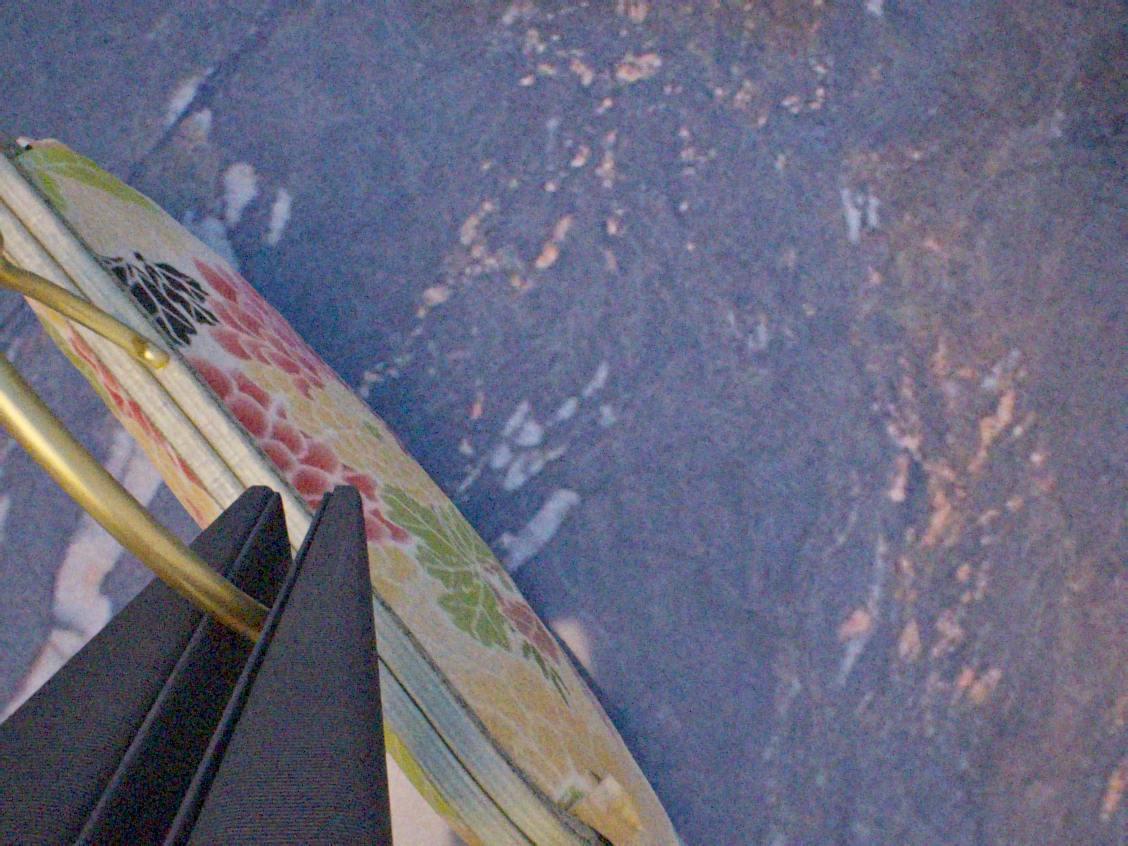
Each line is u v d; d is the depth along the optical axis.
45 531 0.304
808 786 0.283
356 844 0.073
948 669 0.290
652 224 0.327
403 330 0.319
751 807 0.282
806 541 0.300
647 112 0.337
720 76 0.340
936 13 0.345
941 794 0.282
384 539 0.179
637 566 0.299
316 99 0.340
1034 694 0.288
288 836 0.073
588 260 0.324
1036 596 0.295
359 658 0.094
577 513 0.303
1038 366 0.313
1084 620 0.293
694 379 0.313
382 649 0.151
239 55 0.344
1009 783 0.283
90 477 0.088
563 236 0.326
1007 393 0.311
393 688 0.149
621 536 0.301
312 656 0.093
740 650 0.292
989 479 0.304
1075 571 0.297
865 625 0.294
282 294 0.322
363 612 0.102
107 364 0.164
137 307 0.169
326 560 0.109
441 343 0.317
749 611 0.295
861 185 0.329
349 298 0.322
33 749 0.081
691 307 0.319
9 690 0.293
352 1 0.349
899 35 0.343
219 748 0.084
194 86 0.341
